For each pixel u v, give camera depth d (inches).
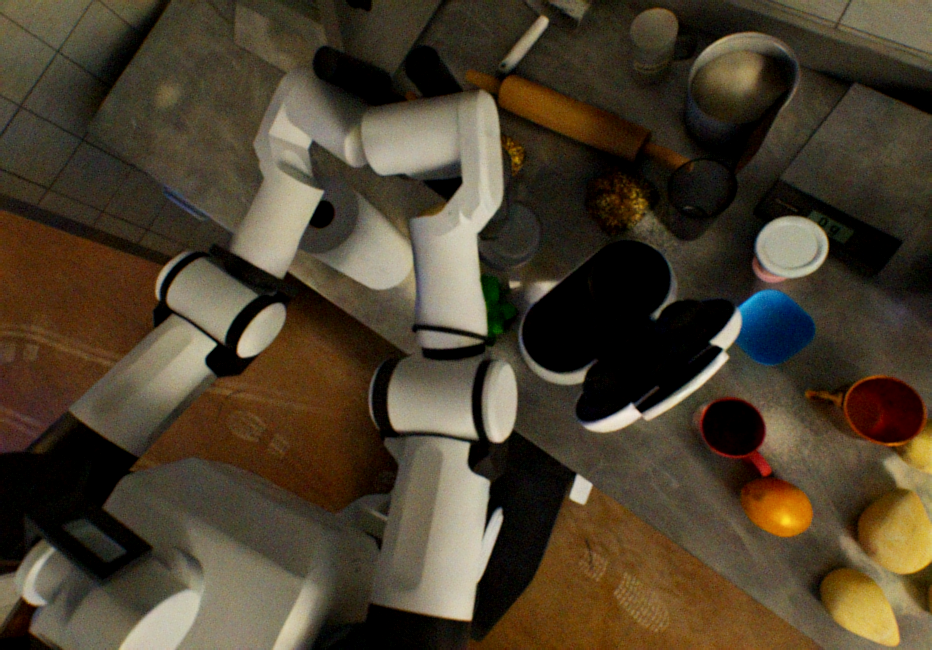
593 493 67.37
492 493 63.88
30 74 48.77
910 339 31.54
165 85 49.98
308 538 19.84
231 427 82.01
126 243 64.75
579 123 36.79
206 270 25.23
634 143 35.48
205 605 18.48
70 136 53.97
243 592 18.43
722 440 32.79
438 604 17.64
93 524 16.22
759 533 31.58
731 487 32.36
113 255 94.11
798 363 32.71
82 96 52.99
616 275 35.03
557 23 41.08
